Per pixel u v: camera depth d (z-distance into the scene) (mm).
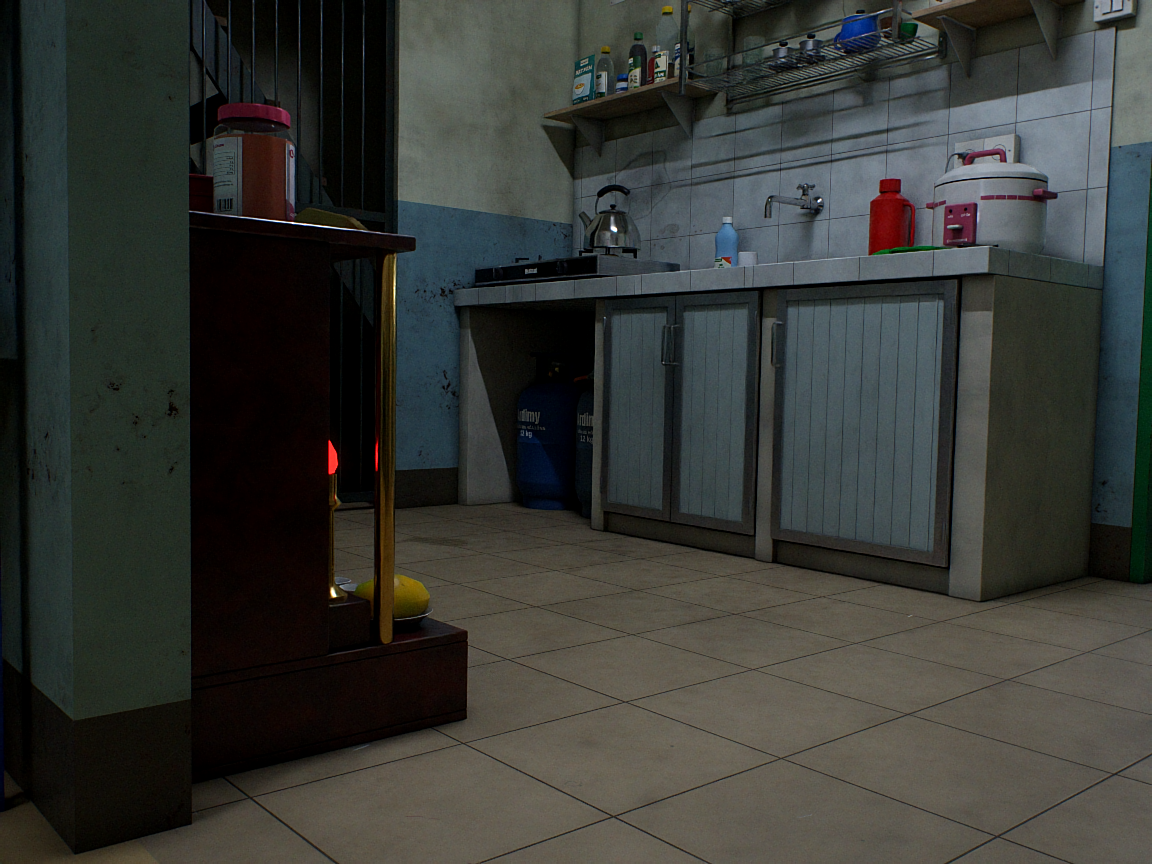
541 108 4146
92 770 1094
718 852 1122
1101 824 1212
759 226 3556
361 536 3188
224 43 3453
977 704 1652
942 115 3038
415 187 3802
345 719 1406
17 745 1261
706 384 3018
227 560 1287
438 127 3848
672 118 3859
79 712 1082
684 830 1174
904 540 2547
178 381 1126
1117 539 2711
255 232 1273
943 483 2457
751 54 3573
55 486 1106
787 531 2804
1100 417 2735
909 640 2049
